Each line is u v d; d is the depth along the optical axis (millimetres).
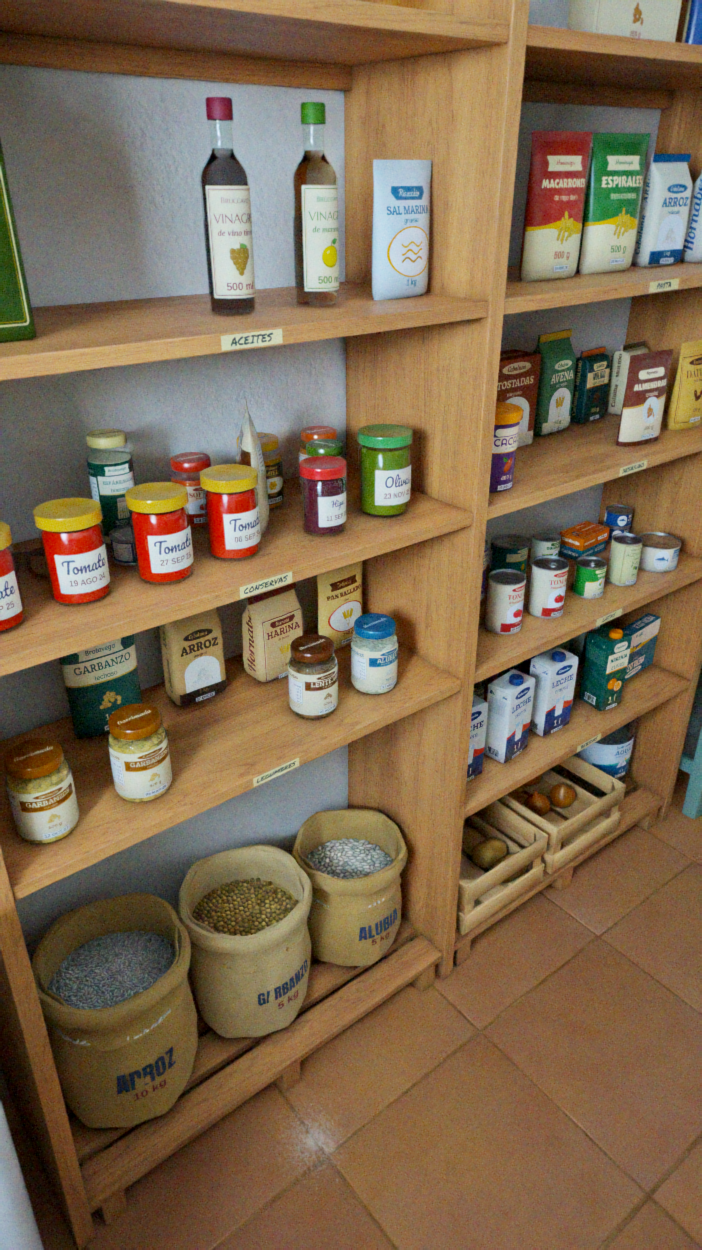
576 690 2092
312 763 1879
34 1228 938
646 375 1657
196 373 1356
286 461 1530
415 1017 1809
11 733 1387
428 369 1357
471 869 2062
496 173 1149
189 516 1292
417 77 1207
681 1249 1435
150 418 1335
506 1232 1453
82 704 1331
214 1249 1433
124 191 1188
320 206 1103
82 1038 1389
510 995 1857
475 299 1240
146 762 1192
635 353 1873
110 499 1210
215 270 1069
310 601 1694
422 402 1390
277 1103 1646
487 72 1116
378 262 1210
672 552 1920
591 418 1863
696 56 1304
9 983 1132
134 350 921
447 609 1496
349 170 1366
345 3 929
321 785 1926
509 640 1656
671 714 2213
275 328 1019
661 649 2176
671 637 2142
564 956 1950
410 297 1260
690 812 2361
